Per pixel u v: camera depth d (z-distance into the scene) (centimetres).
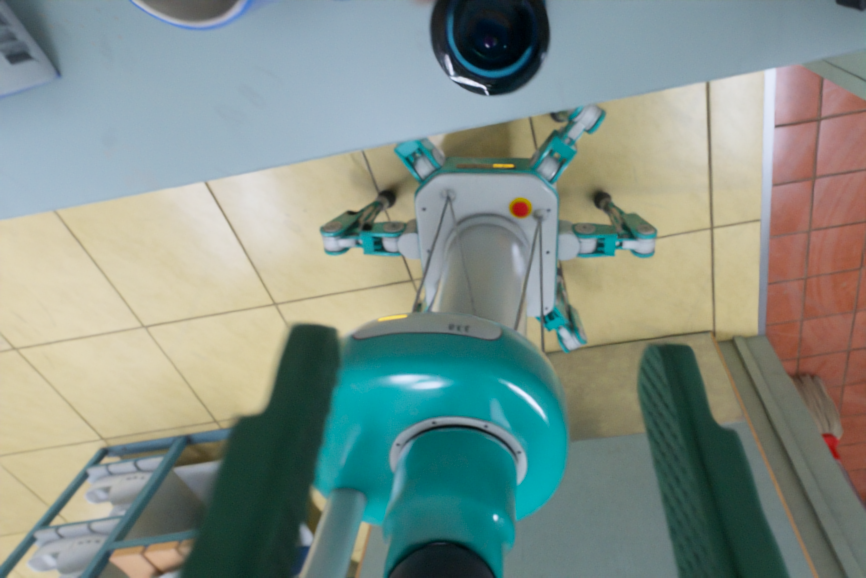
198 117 39.0
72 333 163.2
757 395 148.6
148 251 148.2
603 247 121.1
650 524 117.5
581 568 111.9
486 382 62.9
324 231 117.7
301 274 153.0
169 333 163.8
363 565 119.8
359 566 119.7
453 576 51.8
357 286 155.5
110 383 174.5
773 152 135.7
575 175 138.2
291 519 10.3
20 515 210.8
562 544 116.8
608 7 35.6
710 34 36.6
